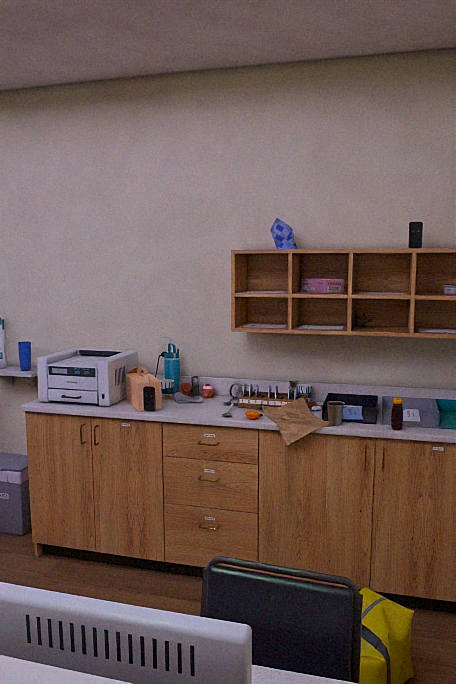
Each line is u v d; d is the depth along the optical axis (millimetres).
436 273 2974
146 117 3285
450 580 2654
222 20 2501
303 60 3008
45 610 916
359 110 2978
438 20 2491
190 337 3387
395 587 2728
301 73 3030
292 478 2794
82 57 2947
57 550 3303
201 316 3352
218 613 1476
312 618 1397
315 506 2782
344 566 2782
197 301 3347
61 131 3436
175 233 3329
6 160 3559
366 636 2111
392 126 2945
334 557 2790
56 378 3130
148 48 2830
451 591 2660
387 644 2104
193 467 2927
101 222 3443
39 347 3667
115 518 3088
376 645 2081
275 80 3070
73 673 829
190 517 2968
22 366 3552
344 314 3126
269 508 2846
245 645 833
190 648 853
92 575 3099
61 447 3120
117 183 3384
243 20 2502
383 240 3030
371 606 2234
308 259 3139
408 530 2677
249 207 3196
